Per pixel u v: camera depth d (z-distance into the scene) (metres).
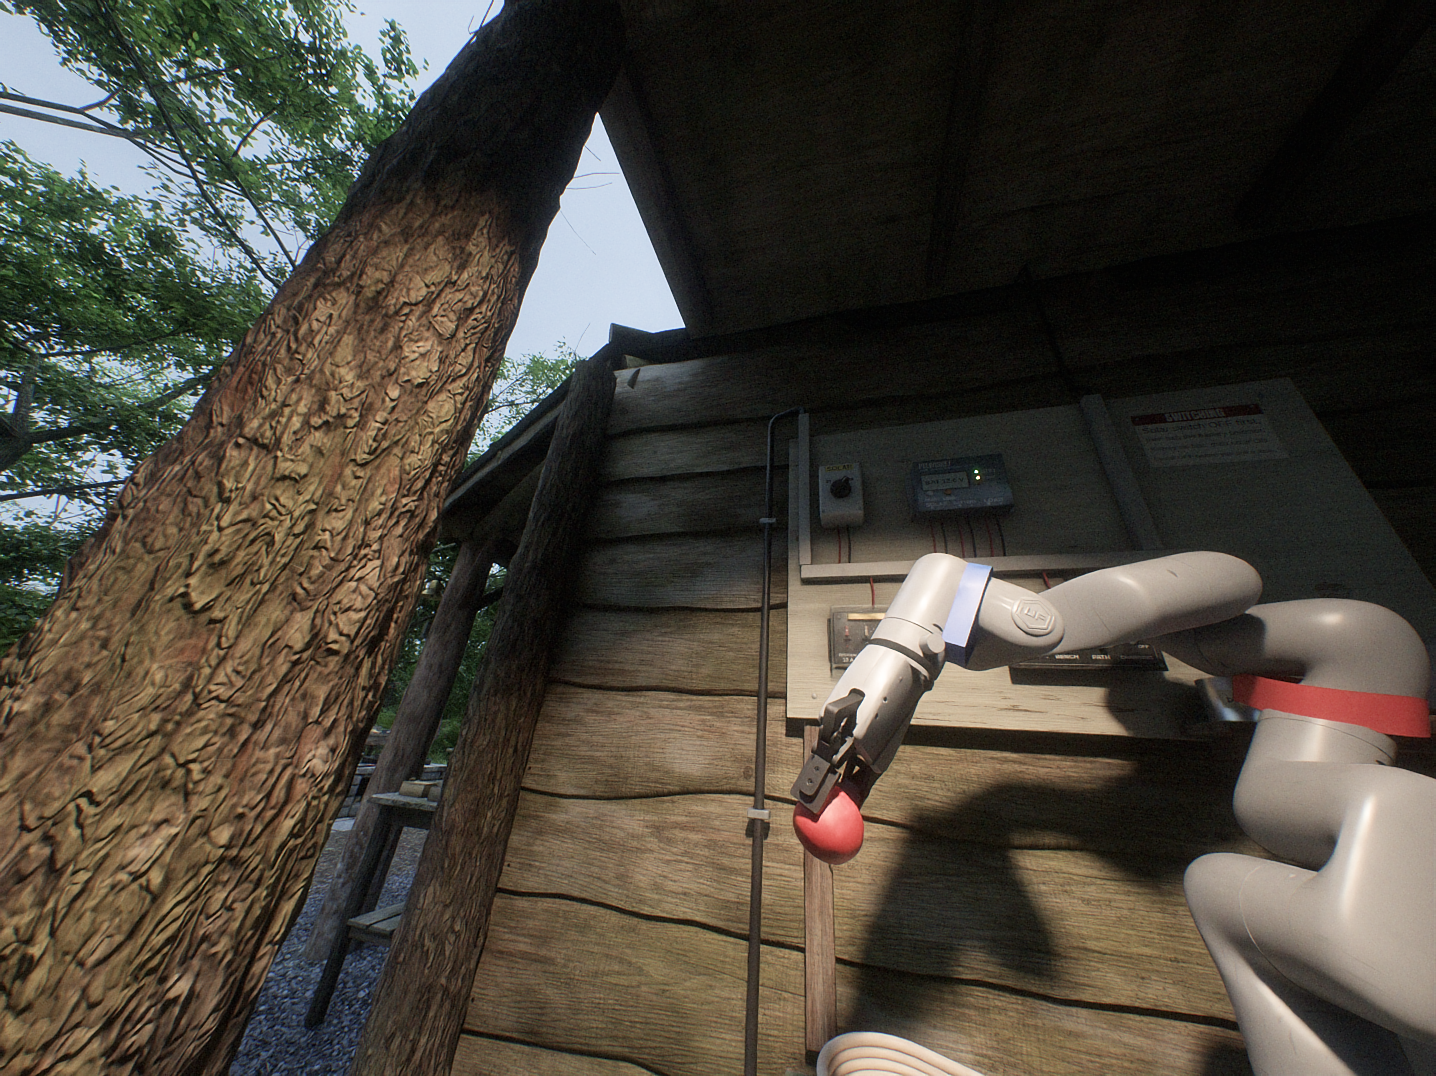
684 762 0.840
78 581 0.210
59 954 0.168
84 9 6.247
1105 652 0.665
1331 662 0.433
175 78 6.988
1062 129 0.926
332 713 0.251
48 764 0.182
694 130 0.991
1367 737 0.410
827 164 1.014
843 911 0.677
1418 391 0.771
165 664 0.205
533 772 0.912
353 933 1.584
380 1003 0.670
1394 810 0.335
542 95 0.498
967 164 0.996
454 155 0.400
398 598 0.304
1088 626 0.484
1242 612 0.461
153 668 0.203
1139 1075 0.535
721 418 1.214
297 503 0.256
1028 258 1.163
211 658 0.216
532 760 0.926
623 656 0.977
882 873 0.687
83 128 9.252
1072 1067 0.552
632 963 0.726
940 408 1.041
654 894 0.755
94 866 0.177
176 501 0.231
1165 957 0.567
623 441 1.301
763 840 0.752
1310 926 0.329
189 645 0.213
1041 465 0.859
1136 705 0.654
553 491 1.088
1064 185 1.006
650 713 0.908
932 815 0.697
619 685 0.944
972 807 0.688
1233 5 0.752
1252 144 0.909
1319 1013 0.353
